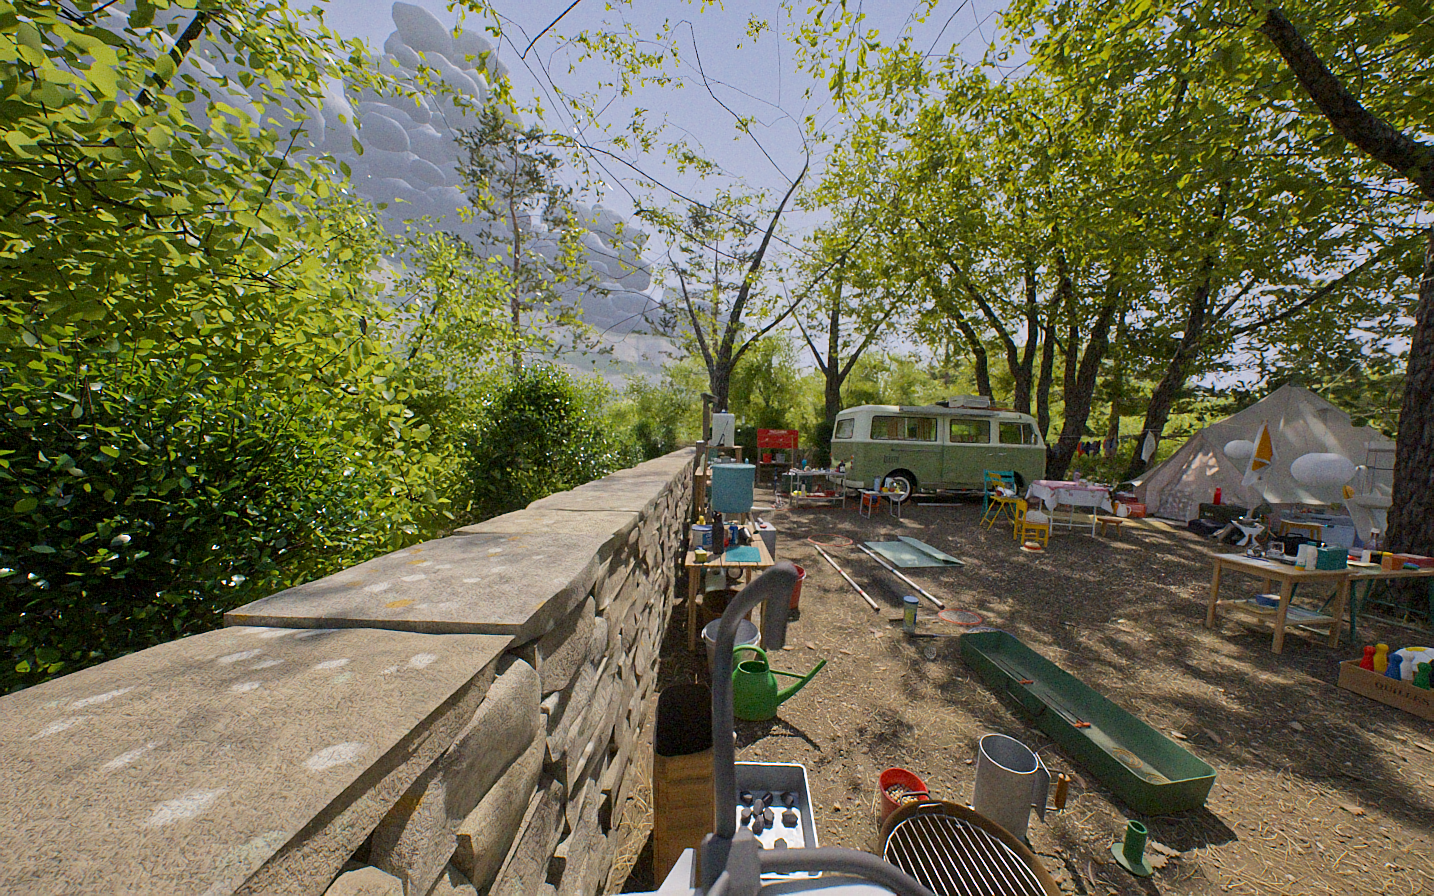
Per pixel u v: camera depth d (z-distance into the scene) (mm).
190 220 1148
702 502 3493
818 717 1556
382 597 529
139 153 981
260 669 350
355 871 243
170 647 380
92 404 693
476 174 11508
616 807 1002
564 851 616
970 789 1192
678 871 172
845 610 2615
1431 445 2300
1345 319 9343
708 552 2226
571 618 686
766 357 13116
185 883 170
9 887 158
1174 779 1182
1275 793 1122
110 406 691
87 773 221
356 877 234
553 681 599
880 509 6771
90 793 208
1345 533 4152
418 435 1966
